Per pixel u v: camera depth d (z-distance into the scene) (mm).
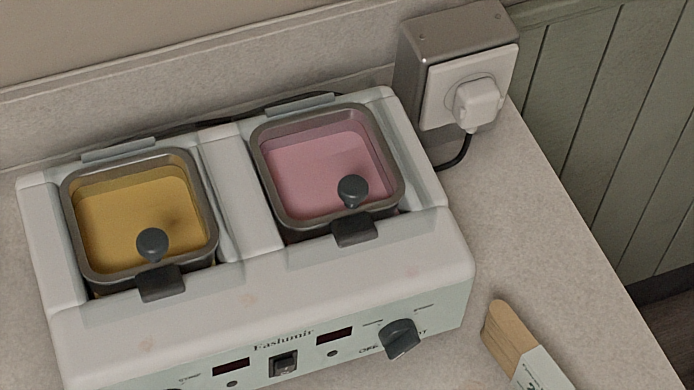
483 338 990
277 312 883
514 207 1077
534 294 1026
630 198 1647
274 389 962
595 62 1324
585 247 1056
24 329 980
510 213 1073
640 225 1736
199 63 1054
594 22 1258
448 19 1019
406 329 932
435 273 912
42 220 918
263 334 881
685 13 1314
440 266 914
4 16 942
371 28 1108
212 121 1106
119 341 862
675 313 2018
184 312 879
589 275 1040
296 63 1107
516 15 1180
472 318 1009
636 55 1346
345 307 894
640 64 1365
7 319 984
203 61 1054
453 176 1092
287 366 913
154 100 1071
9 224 1036
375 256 916
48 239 908
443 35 1009
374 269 909
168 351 862
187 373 883
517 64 1266
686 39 1360
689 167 1640
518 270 1039
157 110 1084
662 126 1511
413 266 912
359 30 1104
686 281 2004
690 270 1969
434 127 1062
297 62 1106
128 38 1017
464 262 918
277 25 1065
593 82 1364
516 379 964
